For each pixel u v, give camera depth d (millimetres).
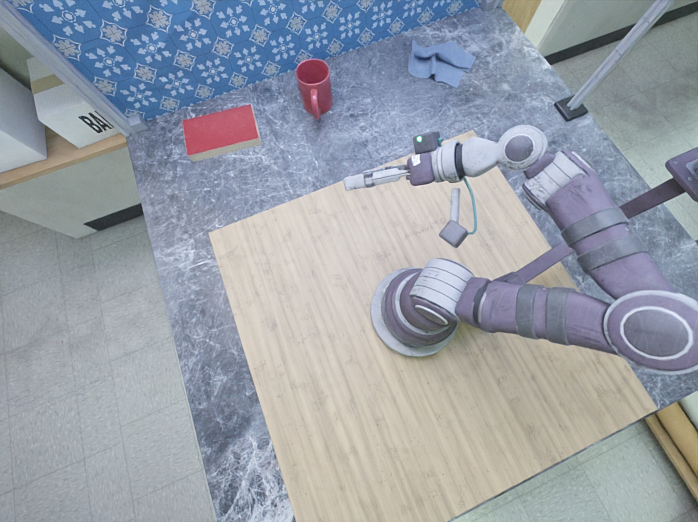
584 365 583
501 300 304
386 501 525
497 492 526
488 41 857
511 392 572
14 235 1664
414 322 436
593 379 576
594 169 269
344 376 586
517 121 775
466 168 319
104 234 1655
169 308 650
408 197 697
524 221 674
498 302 305
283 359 598
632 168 728
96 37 600
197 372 610
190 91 776
